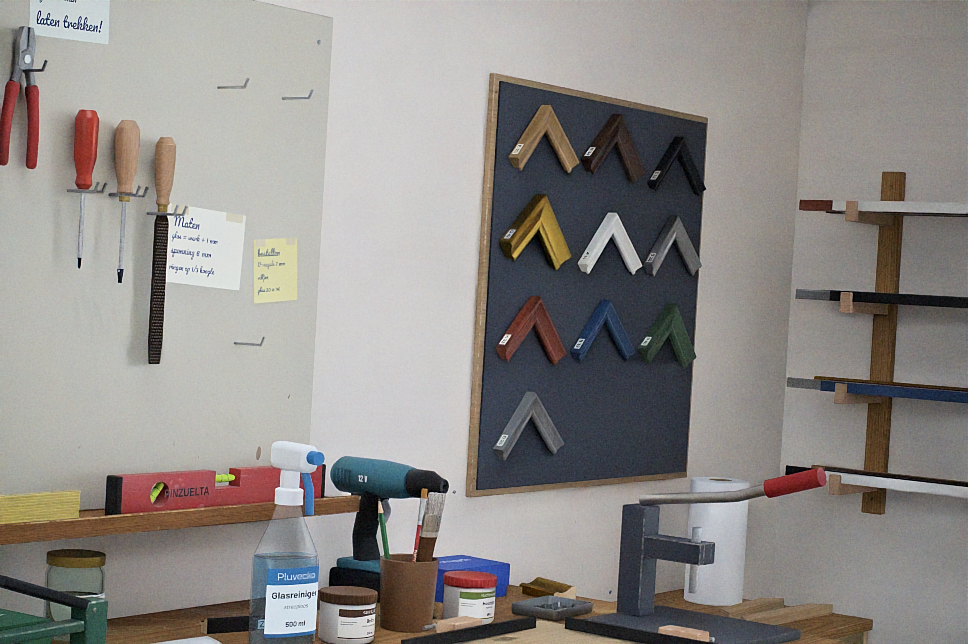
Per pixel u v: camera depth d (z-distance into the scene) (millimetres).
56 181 2388
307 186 2764
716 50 3721
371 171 2907
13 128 2328
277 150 2709
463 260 3106
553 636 2499
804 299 4010
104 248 2459
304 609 2351
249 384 2691
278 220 2719
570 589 2871
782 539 4030
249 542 2737
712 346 3775
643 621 2659
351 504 2727
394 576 2544
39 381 2385
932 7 3849
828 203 3816
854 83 3949
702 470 3771
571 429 3358
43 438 2395
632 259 3456
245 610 2644
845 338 3952
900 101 3887
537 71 3242
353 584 2788
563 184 3294
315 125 2771
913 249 3865
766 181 3914
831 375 3969
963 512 3791
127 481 2421
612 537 3519
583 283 3361
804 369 4007
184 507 2505
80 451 2446
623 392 3488
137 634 2424
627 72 3468
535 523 3315
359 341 2907
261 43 2670
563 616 2712
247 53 2649
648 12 3514
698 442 3752
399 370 2989
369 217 2909
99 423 2469
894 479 3697
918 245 3859
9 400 2348
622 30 3447
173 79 2539
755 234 3890
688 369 3671
